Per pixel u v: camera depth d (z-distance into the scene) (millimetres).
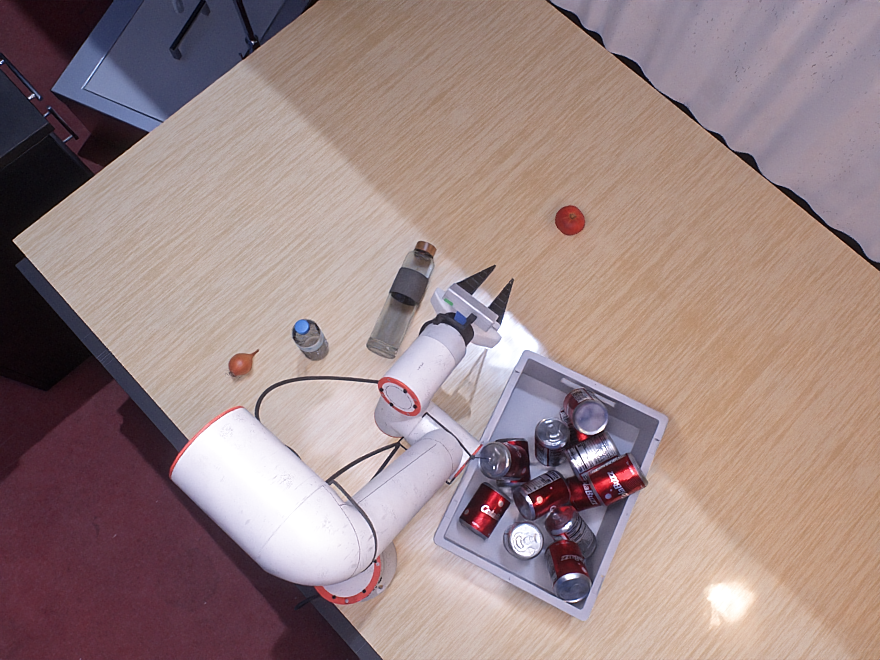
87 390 2267
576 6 1667
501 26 1679
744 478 1387
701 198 1556
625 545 1350
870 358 1457
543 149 1588
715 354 1457
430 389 1063
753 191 1562
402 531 1355
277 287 1492
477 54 1657
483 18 1685
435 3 1696
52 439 2223
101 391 2267
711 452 1401
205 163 1572
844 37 1205
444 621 1310
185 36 2322
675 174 1572
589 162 1579
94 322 1467
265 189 1555
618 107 1619
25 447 2215
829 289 1499
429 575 1333
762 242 1528
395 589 1325
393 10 1690
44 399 2258
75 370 2286
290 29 1673
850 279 1505
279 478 770
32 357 2069
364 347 1456
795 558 1346
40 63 2609
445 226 1533
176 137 1590
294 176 1565
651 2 1478
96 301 1480
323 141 1590
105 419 2242
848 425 1418
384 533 840
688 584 1331
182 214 1537
